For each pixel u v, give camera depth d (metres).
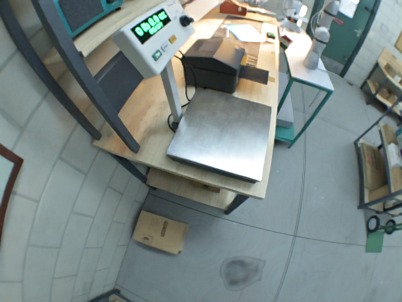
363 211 1.233
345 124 1.716
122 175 1.013
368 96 1.989
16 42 0.170
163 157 0.620
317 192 1.389
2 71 0.181
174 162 0.610
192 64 0.652
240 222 1.337
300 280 1.058
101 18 0.351
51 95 0.403
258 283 1.098
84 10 0.247
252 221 1.334
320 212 1.305
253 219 1.340
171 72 0.428
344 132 1.663
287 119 1.455
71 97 0.496
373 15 0.824
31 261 0.357
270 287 1.069
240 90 0.750
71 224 0.624
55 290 0.458
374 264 0.929
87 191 0.719
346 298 0.848
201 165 0.535
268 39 0.962
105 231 0.925
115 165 0.917
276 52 0.911
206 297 1.074
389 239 0.999
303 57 0.973
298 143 1.623
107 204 0.910
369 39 1.226
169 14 0.293
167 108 0.720
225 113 0.604
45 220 0.463
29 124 0.347
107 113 0.411
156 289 1.111
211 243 1.276
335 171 1.462
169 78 0.431
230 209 1.066
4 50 0.154
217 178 0.577
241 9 1.164
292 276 1.087
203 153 0.539
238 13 1.214
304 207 1.343
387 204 1.099
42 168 0.438
